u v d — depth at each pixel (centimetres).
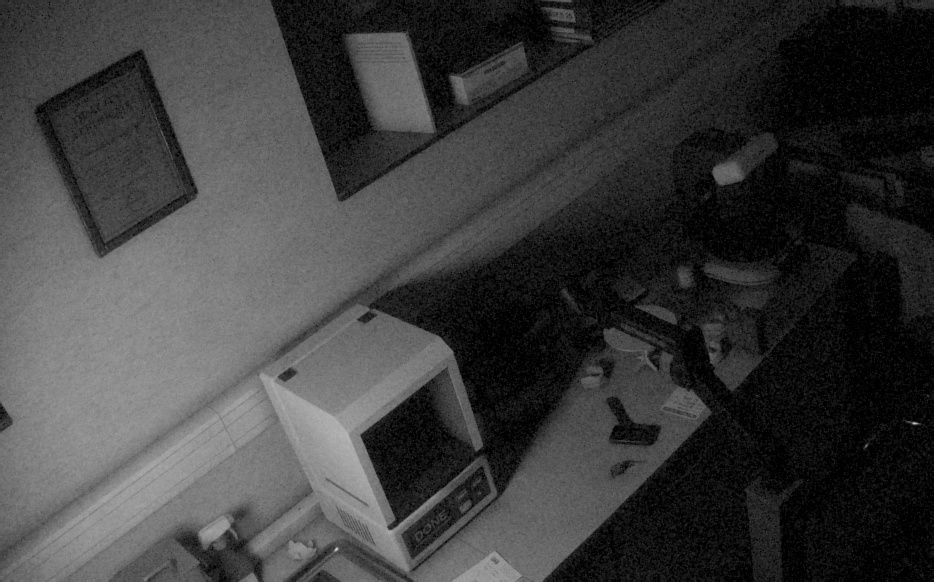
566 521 230.5
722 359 263.5
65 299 197.4
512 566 223.0
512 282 286.4
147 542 224.1
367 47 249.6
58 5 180.6
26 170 185.0
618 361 274.4
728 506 272.4
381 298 247.4
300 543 240.5
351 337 227.8
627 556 242.8
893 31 323.4
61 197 191.7
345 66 259.3
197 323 220.8
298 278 236.7
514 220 272.1
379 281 253.2
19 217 186.3
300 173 230.0
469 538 233.4
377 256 251.3
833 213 348.4
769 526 235.5
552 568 219.6
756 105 350.8
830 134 349.3
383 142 257.5
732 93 338.7
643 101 303.6
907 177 330.4
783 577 242.4
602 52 288.9
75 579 212.4
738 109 343.4
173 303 215.4
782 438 284.8
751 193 361.4
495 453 256.0
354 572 231.9
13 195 184.3
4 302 188.0
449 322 273.5
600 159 290.0
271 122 221.3
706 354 231.6
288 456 247.1
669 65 311.5
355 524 233.5
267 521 247.2
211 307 222.3
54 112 184.8
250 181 221.5
